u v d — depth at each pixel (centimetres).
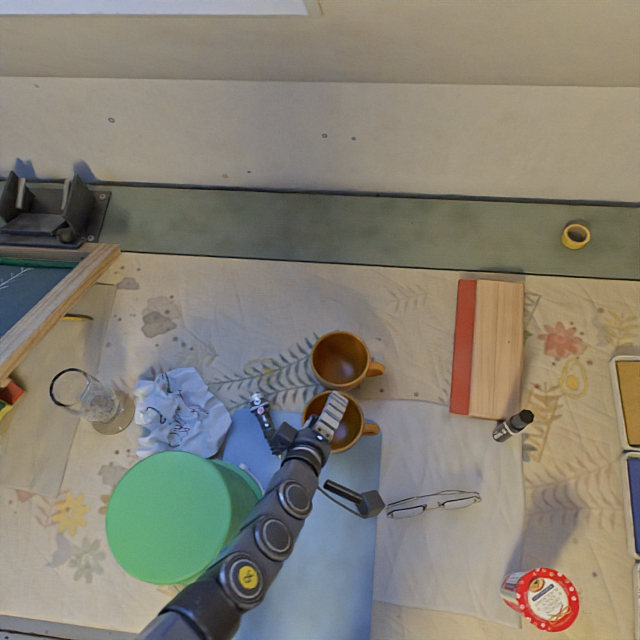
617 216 88.3
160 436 77.1
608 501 72.7
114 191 98.6
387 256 89.2
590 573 69.8
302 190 97.6
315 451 58.0
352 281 87.6
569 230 87.4
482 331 80.1
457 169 87.8
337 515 74.5
